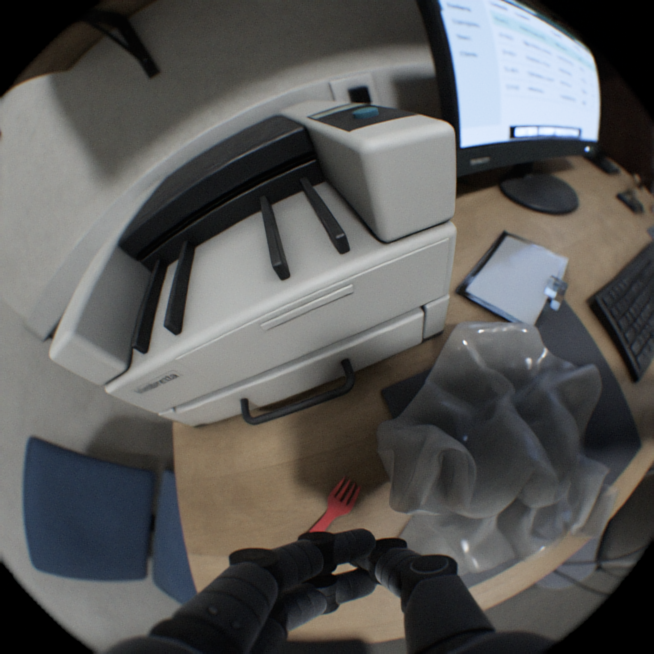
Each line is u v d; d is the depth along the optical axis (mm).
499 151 256
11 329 357
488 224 333
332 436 255
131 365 183
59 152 210
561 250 260
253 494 242
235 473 262
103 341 158
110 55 117
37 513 181
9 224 223
